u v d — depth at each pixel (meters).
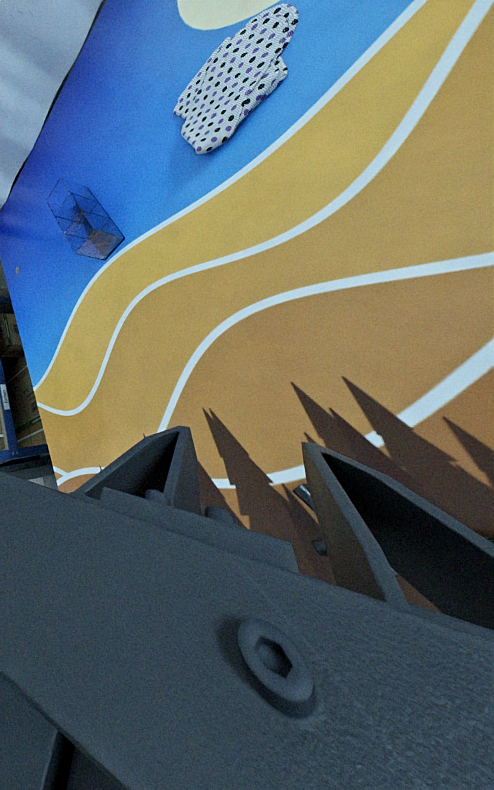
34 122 0.846
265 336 0.326
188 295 0.409
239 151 0.370
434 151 0.238
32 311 0.796
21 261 0.888
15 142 0.878
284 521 0.295
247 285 0.346
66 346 0.645
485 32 0.223
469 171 0.223
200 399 0.380
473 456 0.209
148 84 0.515
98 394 0.543
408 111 0.252
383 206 0.259
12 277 0.933
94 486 0.077
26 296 0.835
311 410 0.286
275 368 0.315
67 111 0.745
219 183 0.388
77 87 0.716
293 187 0.317
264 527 0.309
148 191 0.490
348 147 0.283
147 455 0.084
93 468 0.535
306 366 0.293
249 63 0.358
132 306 0.495
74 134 0.705
